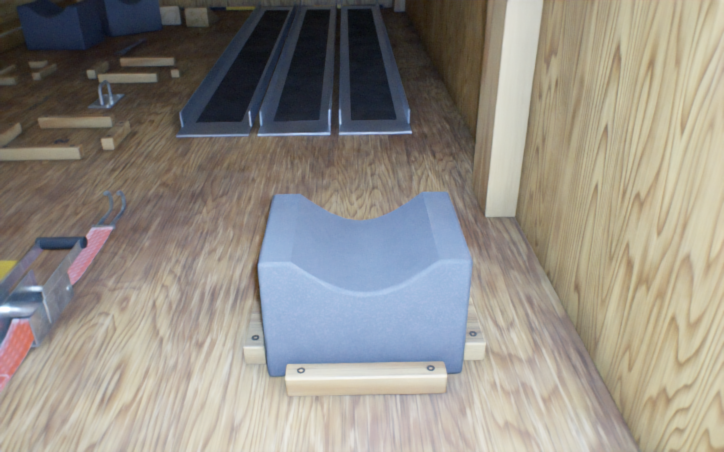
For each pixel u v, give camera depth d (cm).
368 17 185.3
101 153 93.3
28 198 79.5
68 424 45.1
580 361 50.4
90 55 152.4
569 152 55.1
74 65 143.4
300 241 47.5
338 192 79.9
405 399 46.9
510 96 66.0
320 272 45.7
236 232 70.7
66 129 103.3
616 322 45.9
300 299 45.4
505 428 44.2
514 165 69.9
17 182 84.1
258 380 49.0
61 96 120.8
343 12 193.6
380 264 48.5
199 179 84.2
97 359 51.5
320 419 45.2
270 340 47.3
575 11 53.1
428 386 46.9
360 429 44.3
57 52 155.9
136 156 92.0
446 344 47.6
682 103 36.4
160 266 64.4
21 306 54.5
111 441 43.7
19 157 90.9
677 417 37.5
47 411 46.3
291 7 202.8
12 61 147.8
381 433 44.0
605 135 47.3
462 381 48.6
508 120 67.3
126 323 55.8
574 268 54.3
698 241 35.0
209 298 59.1
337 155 91.3
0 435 44.3
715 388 33.6
